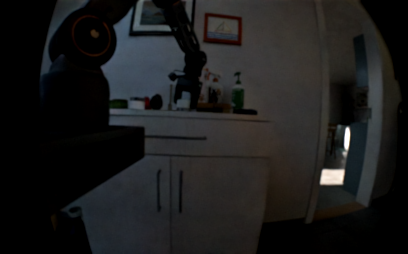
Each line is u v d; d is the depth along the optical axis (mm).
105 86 270
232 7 975
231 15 979
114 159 252
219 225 657
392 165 1225
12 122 74
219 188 644
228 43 985
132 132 320
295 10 1012
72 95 216
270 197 1090
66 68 209
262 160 651
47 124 203
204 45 980
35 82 91
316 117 1080
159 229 636
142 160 610
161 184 623
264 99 1036
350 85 5134
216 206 649
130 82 958
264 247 909
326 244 848
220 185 643
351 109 5124
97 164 206
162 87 977
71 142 159
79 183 168
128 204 617
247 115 633
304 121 1072
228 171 642
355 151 1571
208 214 648
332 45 2640
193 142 622
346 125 4873
